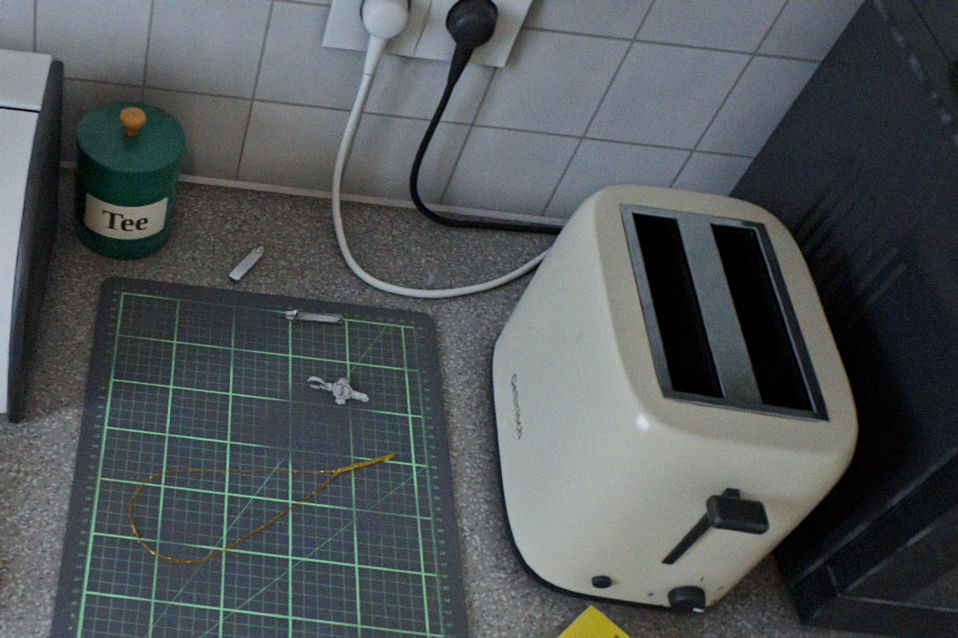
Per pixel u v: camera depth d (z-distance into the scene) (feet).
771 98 3.009
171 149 3.004
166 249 3.268
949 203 2.252
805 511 2.255
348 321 3.123
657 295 2.562
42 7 3.026
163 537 2.655
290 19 2.974
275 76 3.123
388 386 2.986
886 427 2.356
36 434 2.828
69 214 3.335
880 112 2.500
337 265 3.270
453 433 2.911
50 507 2.697
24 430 2.834
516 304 3.215
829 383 2.257
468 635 2.544
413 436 2.887
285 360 3.020
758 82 2.974
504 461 2.770
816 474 2.163
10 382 2.726
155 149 2.995
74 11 3.025
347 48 2.990
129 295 3.134
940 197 2.279
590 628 2.453
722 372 2.254
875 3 2.566
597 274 2.429
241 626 2.523
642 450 2.202
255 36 3.027
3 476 2.744
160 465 2.782
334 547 2.666
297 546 2.662
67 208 3.350
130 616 2.522
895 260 2.391
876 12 2.556
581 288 2.474
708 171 3.225
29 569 2.590
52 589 2.561
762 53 2.905
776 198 2.869
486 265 3.308
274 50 3.056
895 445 2.323
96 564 2.599
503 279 3.244
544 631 2.571
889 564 2.315
